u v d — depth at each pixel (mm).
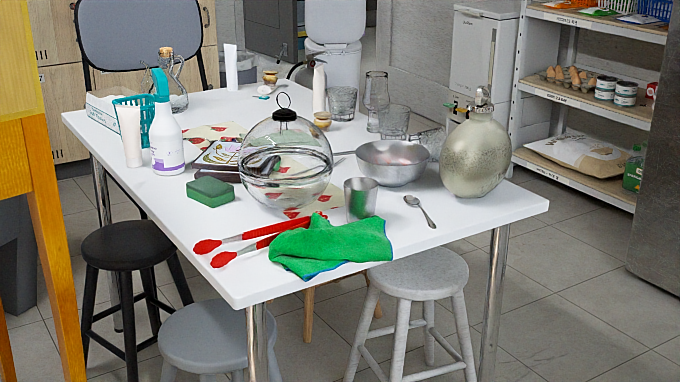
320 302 2582
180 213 1523
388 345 2350
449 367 1940
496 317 1713
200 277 2738
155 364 2257
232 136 1960
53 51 3319
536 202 1578
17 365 2251
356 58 4209
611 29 2930
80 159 3558
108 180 3589
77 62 3395
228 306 1735
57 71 3359
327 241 1348
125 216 3217
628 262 2691
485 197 1601
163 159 1687
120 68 2560
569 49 3567
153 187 1648
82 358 1513
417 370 2233
